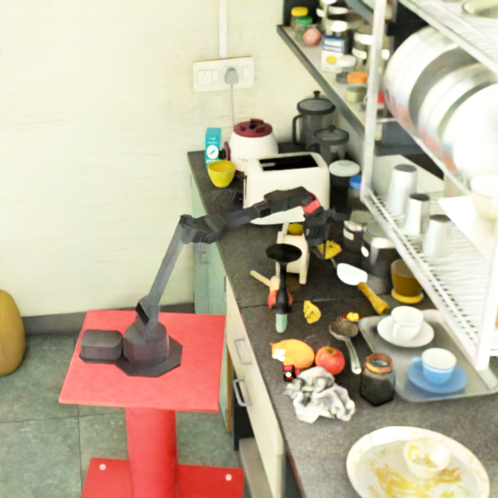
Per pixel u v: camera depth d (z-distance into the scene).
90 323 2.715
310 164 2.862
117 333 2.567
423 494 1.858
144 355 2.477
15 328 3.560
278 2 3.207
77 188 3.542
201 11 3.213
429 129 1.860
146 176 3.527
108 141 3.448
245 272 2.669
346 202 2.996
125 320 2.713
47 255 3.687
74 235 3.645
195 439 3.220
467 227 1.667
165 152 3.479
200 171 3.302
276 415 2.131
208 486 2.999
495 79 1.784
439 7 1.674
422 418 2.058
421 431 1.993
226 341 2.944
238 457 3.122
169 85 3.346
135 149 3.468
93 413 3.392
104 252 3.690
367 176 2.214
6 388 3.569
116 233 3.648
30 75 3.308
